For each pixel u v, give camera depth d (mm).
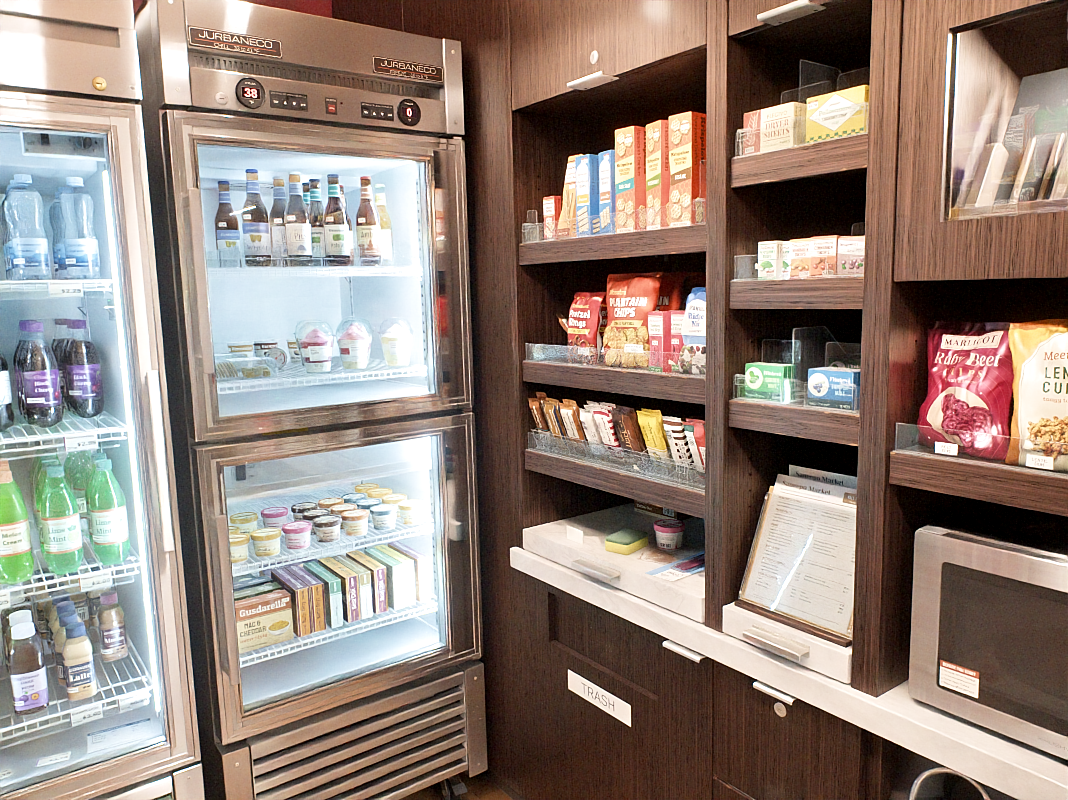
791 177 1313
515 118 1910
